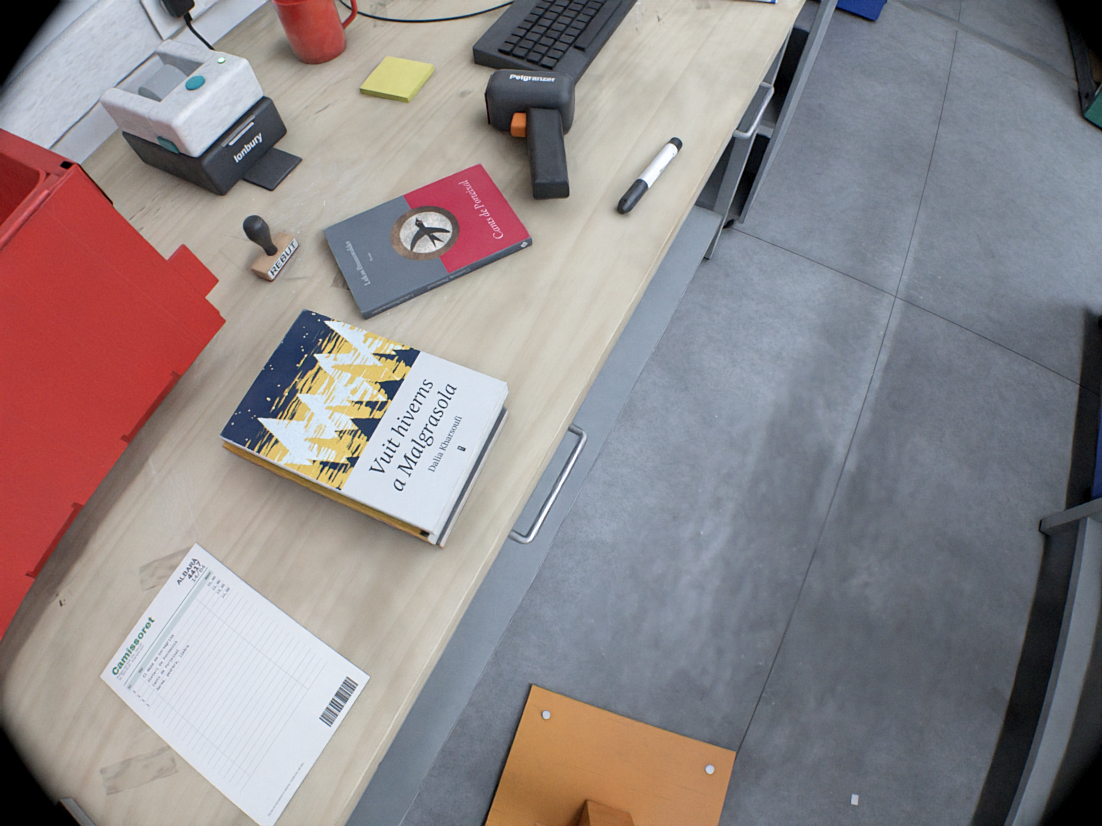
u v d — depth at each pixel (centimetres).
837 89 205.2
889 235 175.7
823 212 179.3
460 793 115.7
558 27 74.7
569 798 114.2
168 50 61.8
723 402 152.3
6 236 30.9
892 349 158.7
